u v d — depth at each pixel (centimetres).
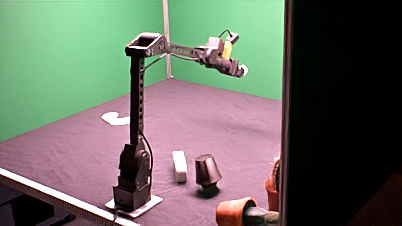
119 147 236.3
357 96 165.8
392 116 199.5
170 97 296.3
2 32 233.3
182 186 202.7
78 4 263.0
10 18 235.0
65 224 350.5
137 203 185.9
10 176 213.3
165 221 180.5
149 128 255.8
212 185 196.2
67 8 258.2
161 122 262.6
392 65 187.1
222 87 308.4
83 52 271.7
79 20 265.5
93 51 276.9
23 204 330.9
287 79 128.9
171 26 315.7
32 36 245.8
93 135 249.1
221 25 295.1
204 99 292.3
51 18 252.1
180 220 181.0
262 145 235.7
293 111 132.4
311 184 150.9
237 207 168.2
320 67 139.7
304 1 125.2
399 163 228.3
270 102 286.1
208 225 177.9
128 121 263.8
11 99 243.8
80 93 275.7
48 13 250.2
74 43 266.0
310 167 147.9
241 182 204.8
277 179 178.8
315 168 150.9
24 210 333.2
